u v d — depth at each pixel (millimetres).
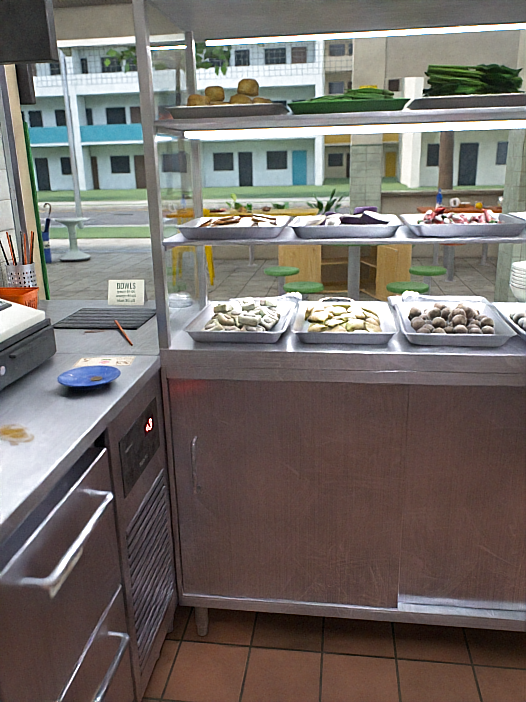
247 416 1470
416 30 1641
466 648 1658
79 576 1029
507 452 1433
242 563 1600
